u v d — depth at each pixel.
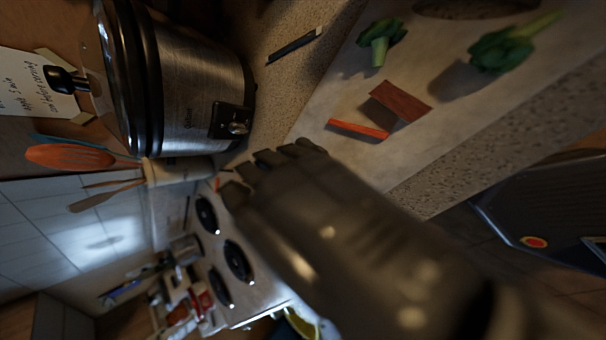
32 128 0.305
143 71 0.169
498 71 0.102
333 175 0.076
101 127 0.368
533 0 0.099
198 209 0.628
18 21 0.227
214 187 0.506
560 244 0.471
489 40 0.095
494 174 0.124
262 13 0.252
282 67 0.244
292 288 0.052
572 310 0.613
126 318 1.107
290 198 0.066
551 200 0.468
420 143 0.144
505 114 0.116
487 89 0.114
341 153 0.195
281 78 0.249
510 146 0.117
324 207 0.063
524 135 0.112
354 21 0.169
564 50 0.093
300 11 0.208
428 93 0.135
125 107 0.176
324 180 0.073
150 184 0.371
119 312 1.120
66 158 0.253
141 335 1.063
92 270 0.698
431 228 0.059
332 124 0.187
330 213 0.061
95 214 0.507
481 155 0.127
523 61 0.103
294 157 0.110
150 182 0.367
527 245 0.511
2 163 0.313
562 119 0.102
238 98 0.252
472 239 0.762
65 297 0.714
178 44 0.180
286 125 0.259
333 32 0.186
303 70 0.221
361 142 0.178
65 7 0.241
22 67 0.252
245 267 0.441
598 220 0.426
